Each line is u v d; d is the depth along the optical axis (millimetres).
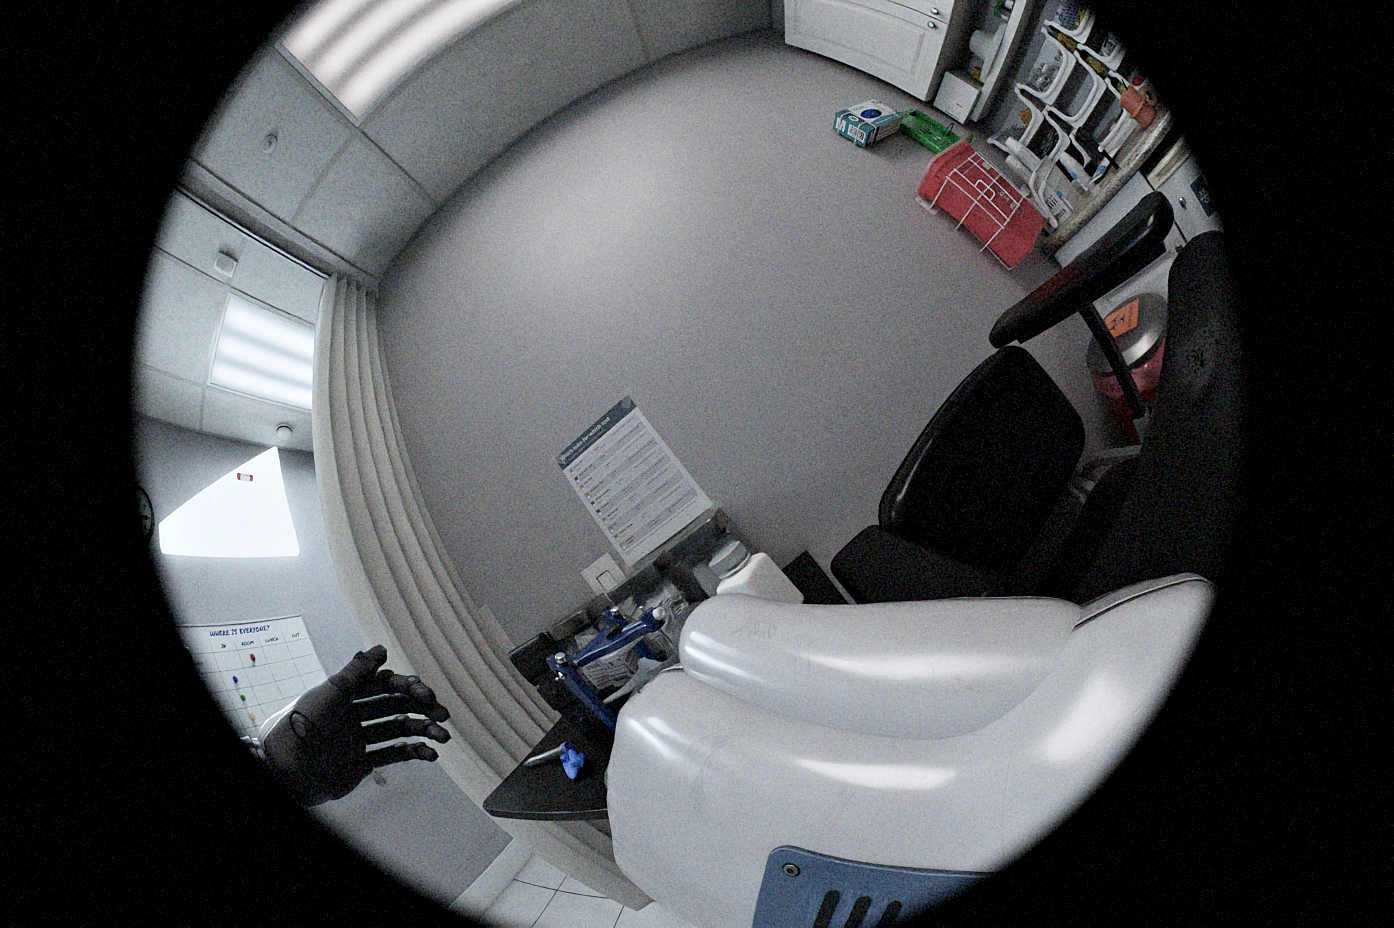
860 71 804
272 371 671
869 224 641
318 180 442
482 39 494
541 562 607
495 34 506
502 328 749
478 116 774
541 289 750
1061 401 323
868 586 302
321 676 412
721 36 971
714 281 670
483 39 496
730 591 349
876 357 580
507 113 846
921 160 660
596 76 922
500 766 311
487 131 857
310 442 1072
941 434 402
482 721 390
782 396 597
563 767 227
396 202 801
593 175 823
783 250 660
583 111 956
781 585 353
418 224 958
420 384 777
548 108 941
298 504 857
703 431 609
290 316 652
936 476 382
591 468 629
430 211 958
